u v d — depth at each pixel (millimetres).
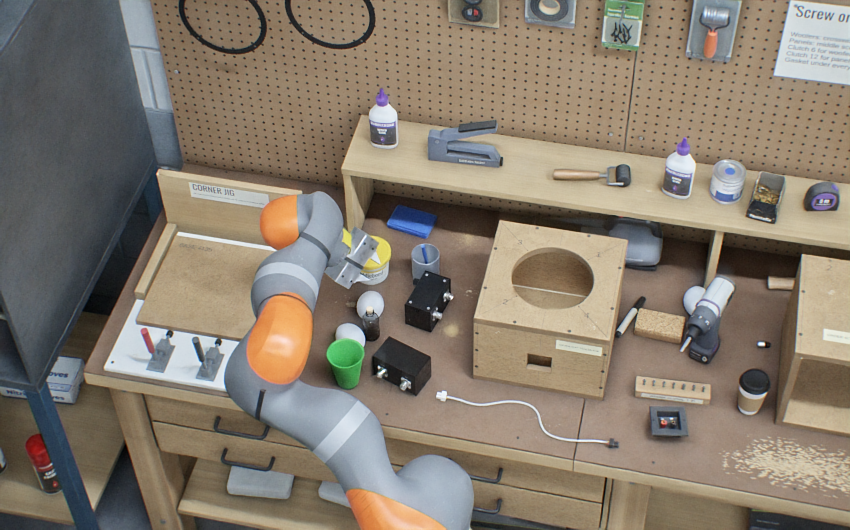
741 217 3168
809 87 3057
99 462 3893
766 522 3612
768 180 3210
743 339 3279
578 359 3074
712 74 3088
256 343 2682
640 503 3195
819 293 3029
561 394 3181
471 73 3242
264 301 2773
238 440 3352
